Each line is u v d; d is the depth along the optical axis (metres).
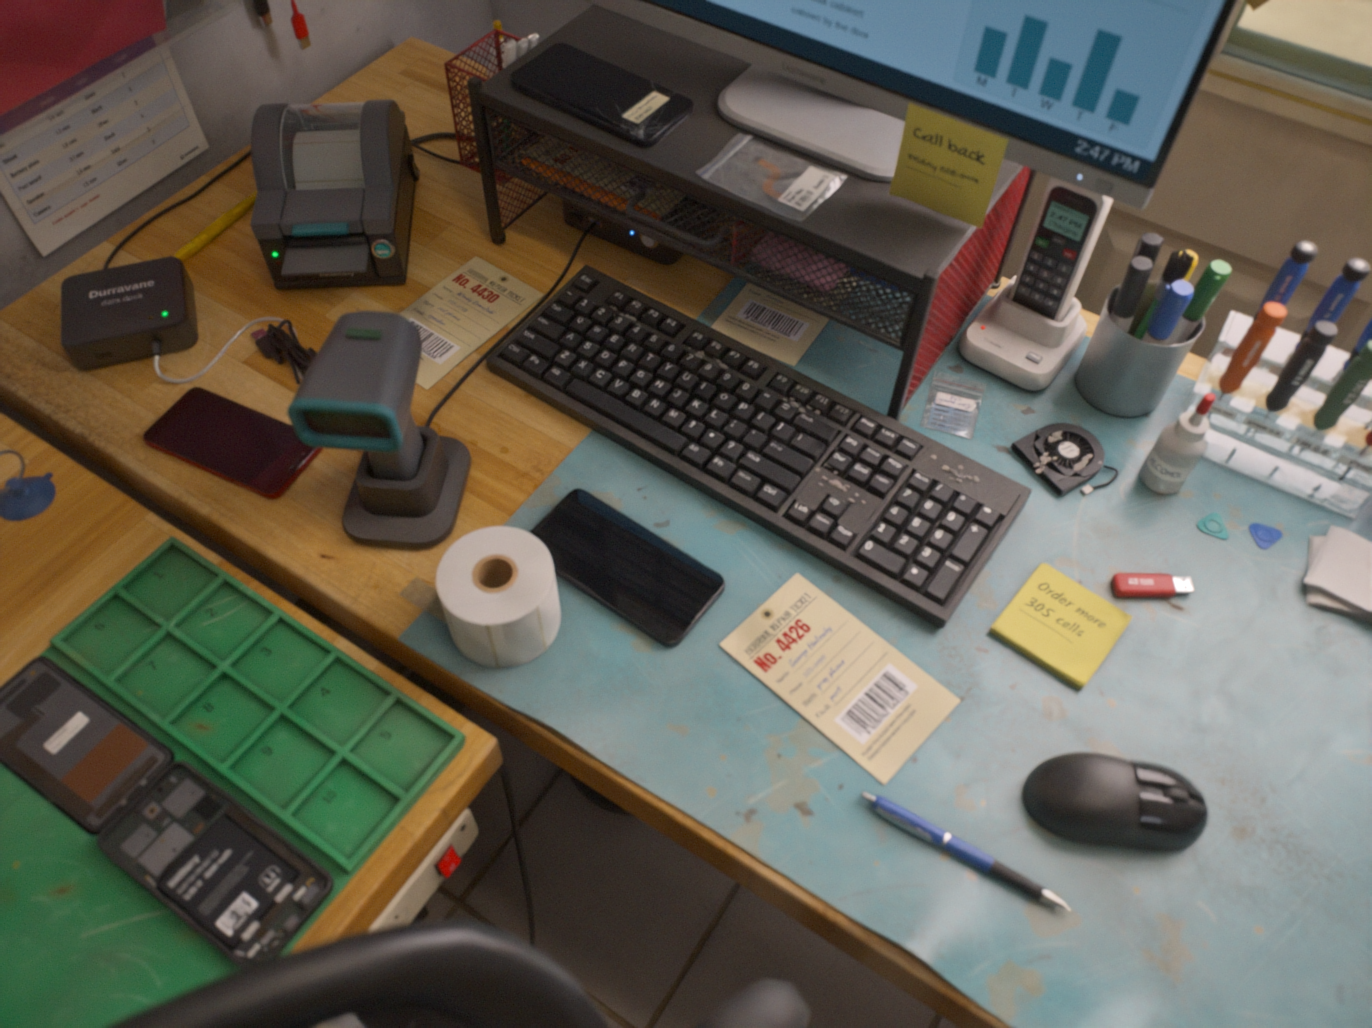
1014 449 0.879
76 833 0.698
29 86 0.877
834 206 0.815
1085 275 1.202
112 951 0.655
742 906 1.453
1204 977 0.641
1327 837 0.693
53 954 0.654
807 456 0.850
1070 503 0.849
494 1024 0.479
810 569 0.810
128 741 0.733
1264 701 0.749
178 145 1.074
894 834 0.690
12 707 0.747
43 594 0.809
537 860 1.486
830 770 0.715
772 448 0.850
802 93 0.886
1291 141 0.977
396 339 0.720
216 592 0.807
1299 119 0.948
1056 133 0.713
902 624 0.782
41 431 1.097
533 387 0.899
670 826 0.713
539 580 0.728
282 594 1.572
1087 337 0.959
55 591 0.811
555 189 0.928
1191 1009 0.631
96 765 0.723
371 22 1.221
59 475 0.876
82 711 0.746
